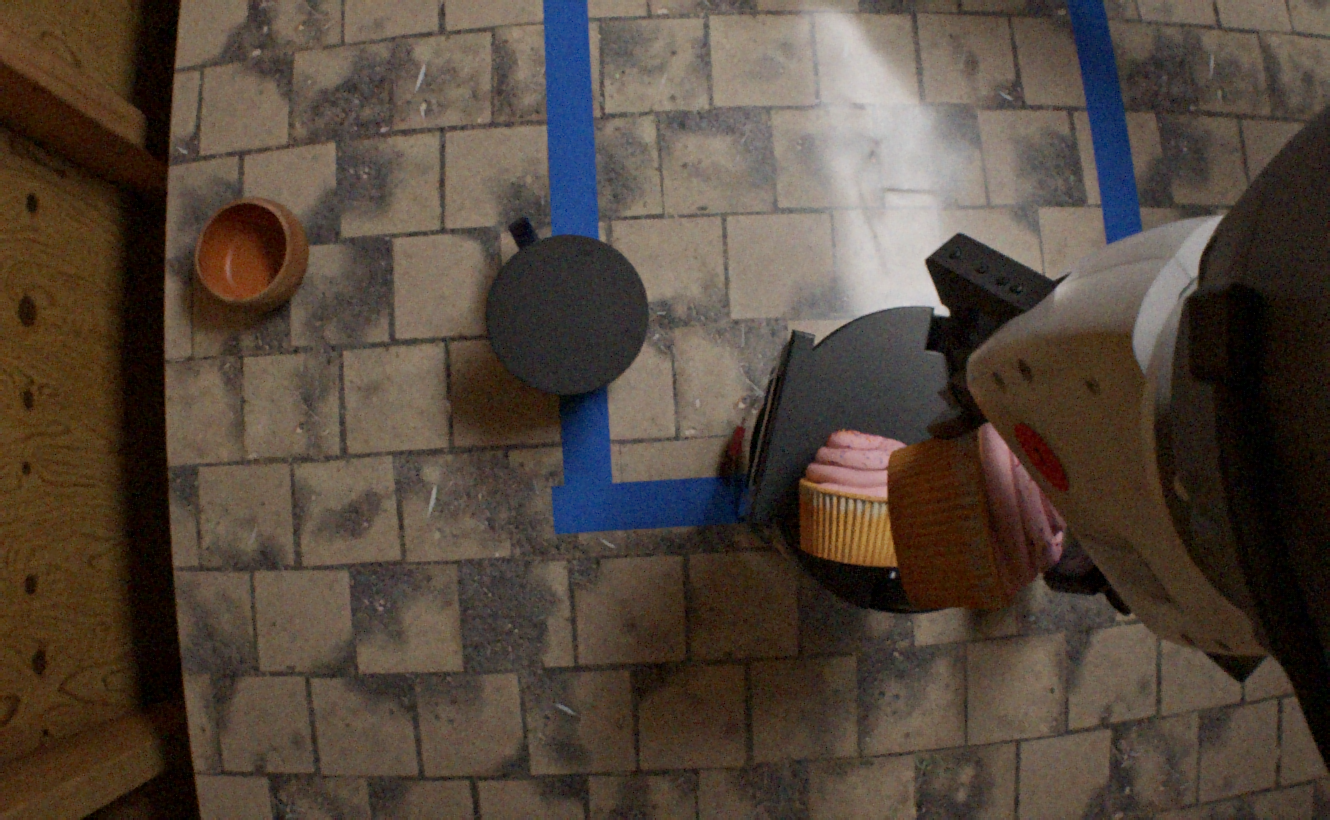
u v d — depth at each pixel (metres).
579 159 0.800
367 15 0.810
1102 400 0.200
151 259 1.156
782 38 0.802
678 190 0.798
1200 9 0.798
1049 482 0.257
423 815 0.778
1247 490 0.111
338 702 0.784
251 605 0.789
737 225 0.795
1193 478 0.145
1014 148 0.794
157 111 1.154
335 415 0.794
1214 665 0.771
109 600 1.030
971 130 0.796
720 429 0.788
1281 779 0.764
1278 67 0.794
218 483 0.794
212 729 0.784
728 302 0.793
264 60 0.810
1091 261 0.229
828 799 0.773
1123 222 0.790
